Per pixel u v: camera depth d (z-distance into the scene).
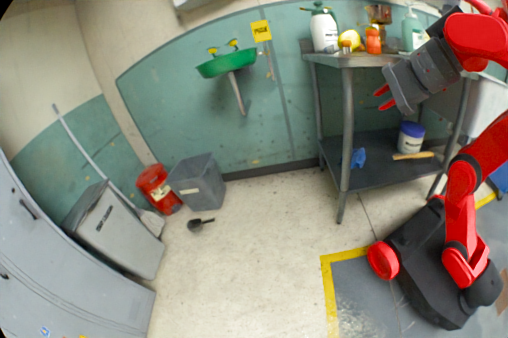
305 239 0.923
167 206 1.299
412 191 0.910
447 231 0.380
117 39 0.657
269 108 1.076
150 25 0.655
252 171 1.431
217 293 0.774
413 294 0.422
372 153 0.894
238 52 0.557
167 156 1.352
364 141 1.002
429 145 1.132
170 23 0.674
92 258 0.463
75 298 0.279
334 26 0.551
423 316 0.363
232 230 1.098
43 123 0.401
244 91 1.003
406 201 0.876
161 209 1.293
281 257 0.875
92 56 0.676
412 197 0.877
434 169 0.649
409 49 0.542
